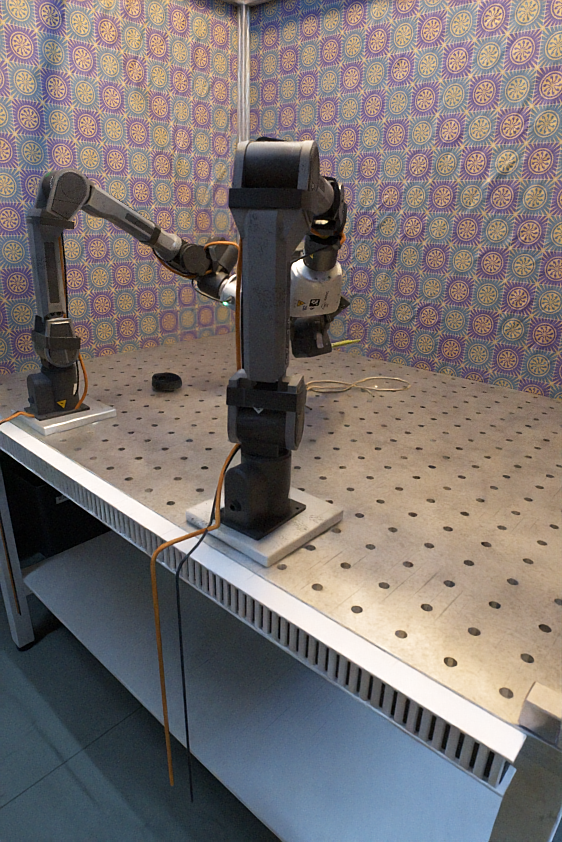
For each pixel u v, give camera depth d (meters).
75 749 1.202
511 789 0.444
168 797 1.106
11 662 1.436
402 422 1.051
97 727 1.259
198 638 1.233
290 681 1.123
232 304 1.124
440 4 1.166
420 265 1.366
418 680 0.458
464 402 1.191
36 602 1.669
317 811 0.866
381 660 0.479
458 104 1.200
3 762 1.162
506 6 1.080
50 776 1.138
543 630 0.524
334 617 0.527
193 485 0.782
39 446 0.905
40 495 1.747
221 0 1.461
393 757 0.961
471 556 0.630
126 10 1.274
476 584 0.580
